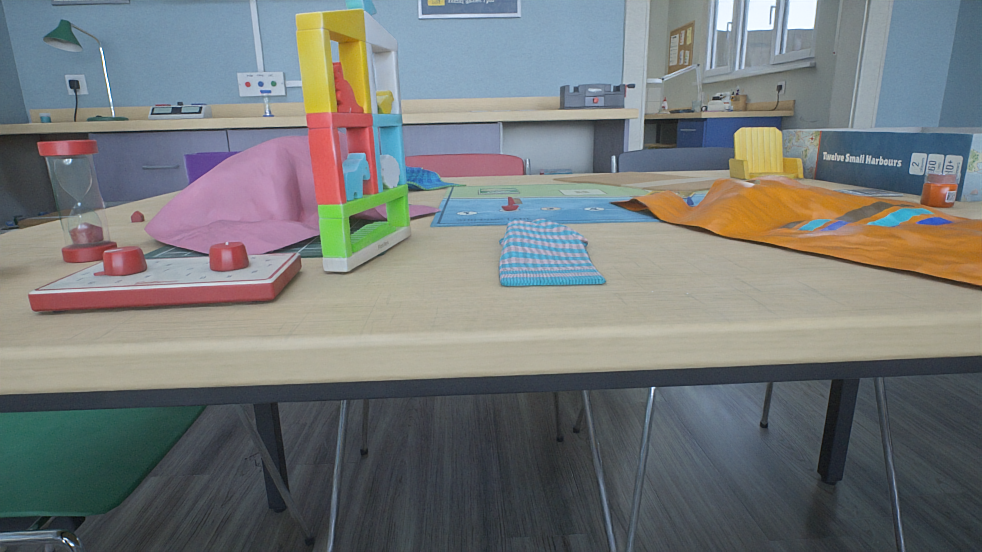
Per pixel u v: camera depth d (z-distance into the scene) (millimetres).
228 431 1602
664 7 5907
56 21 2331
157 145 1983
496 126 2017
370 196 451
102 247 483
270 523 1224
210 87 2428
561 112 1989
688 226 573
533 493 1305
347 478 1376
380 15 2382
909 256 397
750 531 1166
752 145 1027
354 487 1341
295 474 1397
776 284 368
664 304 334
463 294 362
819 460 1323
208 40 2378
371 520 1227
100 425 782
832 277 381
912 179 762
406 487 1337
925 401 1673
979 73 2389
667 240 509
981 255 371
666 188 841
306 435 1573
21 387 292
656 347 302
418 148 2026
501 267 413
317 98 384
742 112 3732
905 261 391
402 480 1364
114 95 2419
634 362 303
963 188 687
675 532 1170
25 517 652
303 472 1404
